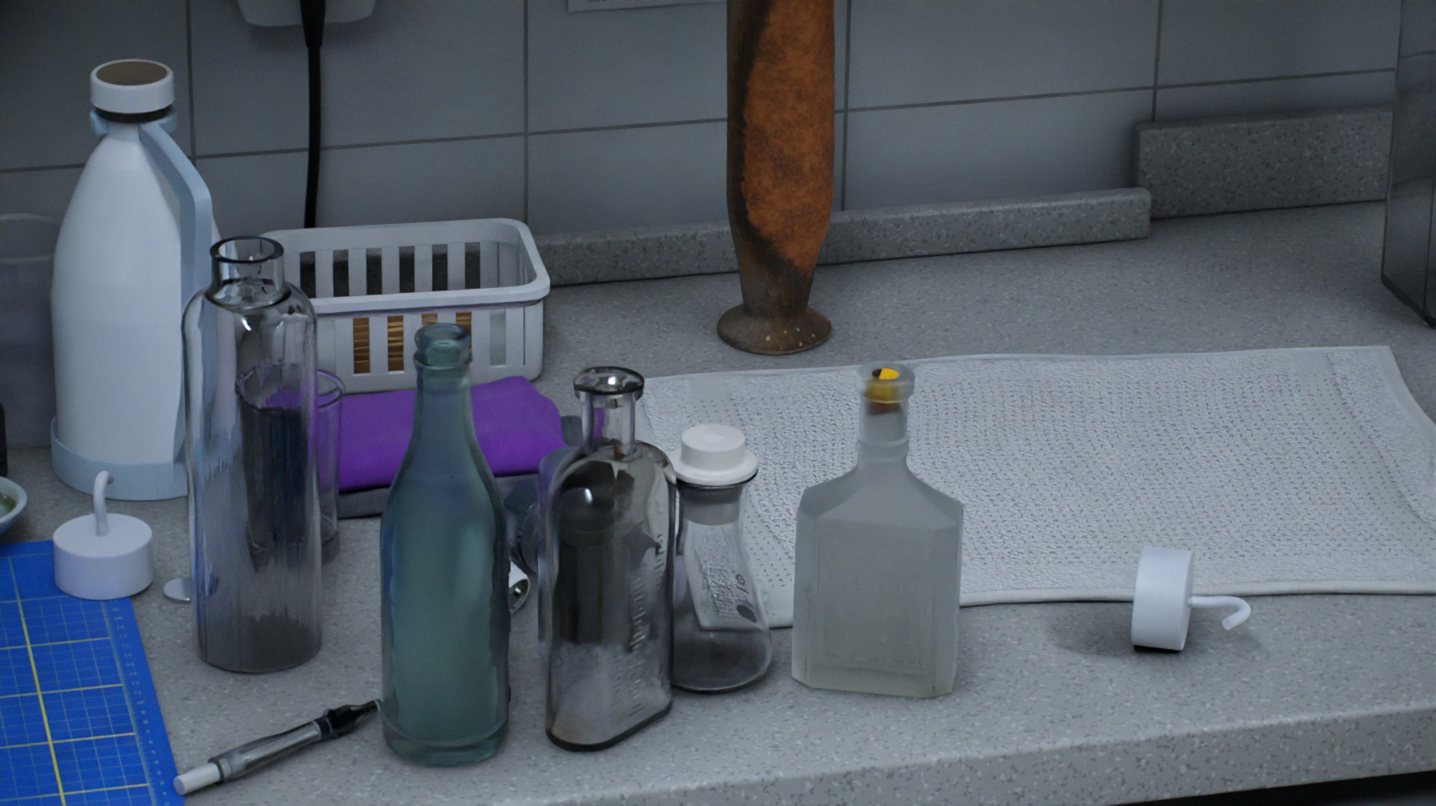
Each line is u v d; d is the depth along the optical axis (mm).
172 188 2212
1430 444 2377
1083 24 2640
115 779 2019
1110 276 2602
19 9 2469
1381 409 2419
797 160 2443
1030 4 2626
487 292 2409
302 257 2527
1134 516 2291
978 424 2395
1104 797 2092
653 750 2059
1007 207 2623
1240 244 2652
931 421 2398
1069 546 2256
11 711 2077
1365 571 2236
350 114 2545
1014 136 2659
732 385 2433
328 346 2477
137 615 2176
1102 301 2567
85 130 2508
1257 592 2217
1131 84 2665
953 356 2476
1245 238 2661
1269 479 2337
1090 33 2644
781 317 2493
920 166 2652
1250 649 2165
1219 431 2391
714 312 2541
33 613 2170
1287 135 2684
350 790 2019
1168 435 2386
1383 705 2115
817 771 2046
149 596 2195
